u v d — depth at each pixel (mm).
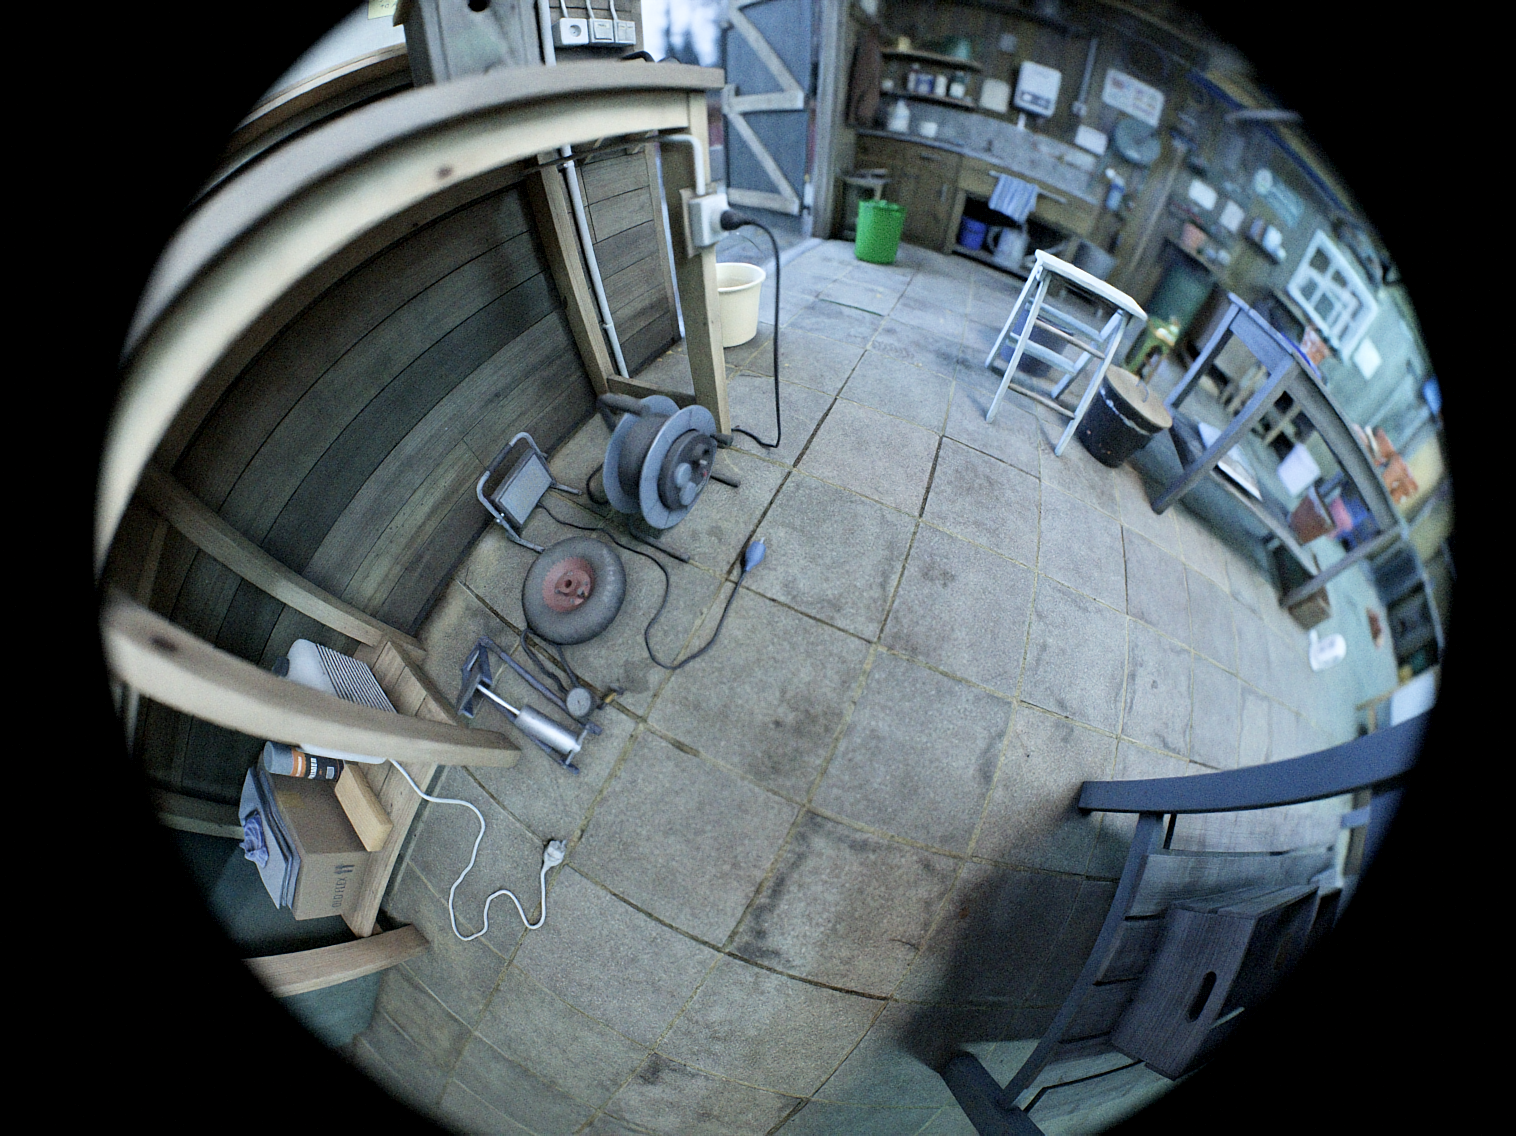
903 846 541
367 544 527
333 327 299
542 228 578
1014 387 1008
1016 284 1997
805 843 551
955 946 411
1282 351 333
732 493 942
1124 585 814
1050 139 1239
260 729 113
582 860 506
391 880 363
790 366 1230
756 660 733
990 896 464
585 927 426
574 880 480
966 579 828
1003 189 1495
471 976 285
